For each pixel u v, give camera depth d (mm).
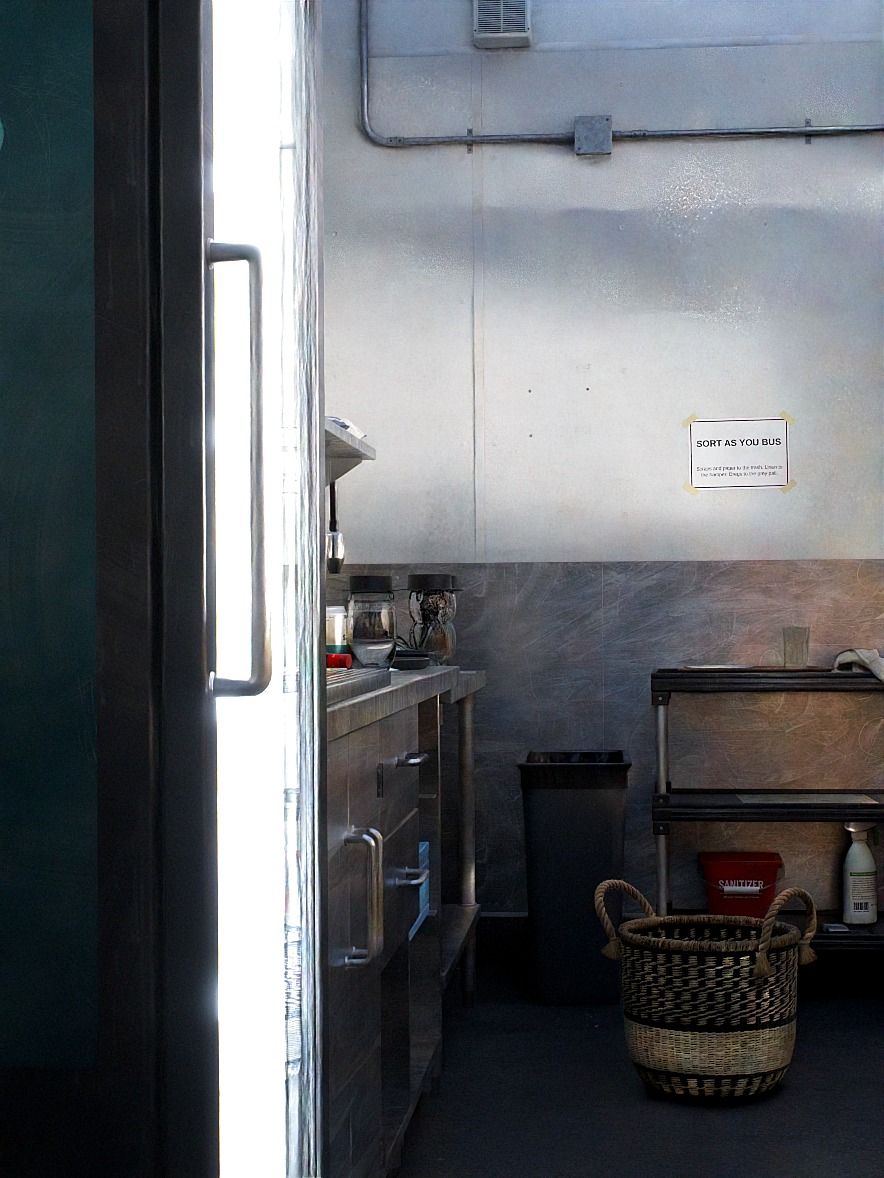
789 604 5648
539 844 5177
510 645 5715
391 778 3108
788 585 5649
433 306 5748
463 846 5149
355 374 5765
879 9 5647
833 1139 3849
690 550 5677
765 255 5667
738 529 5666
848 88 5652
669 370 5687
